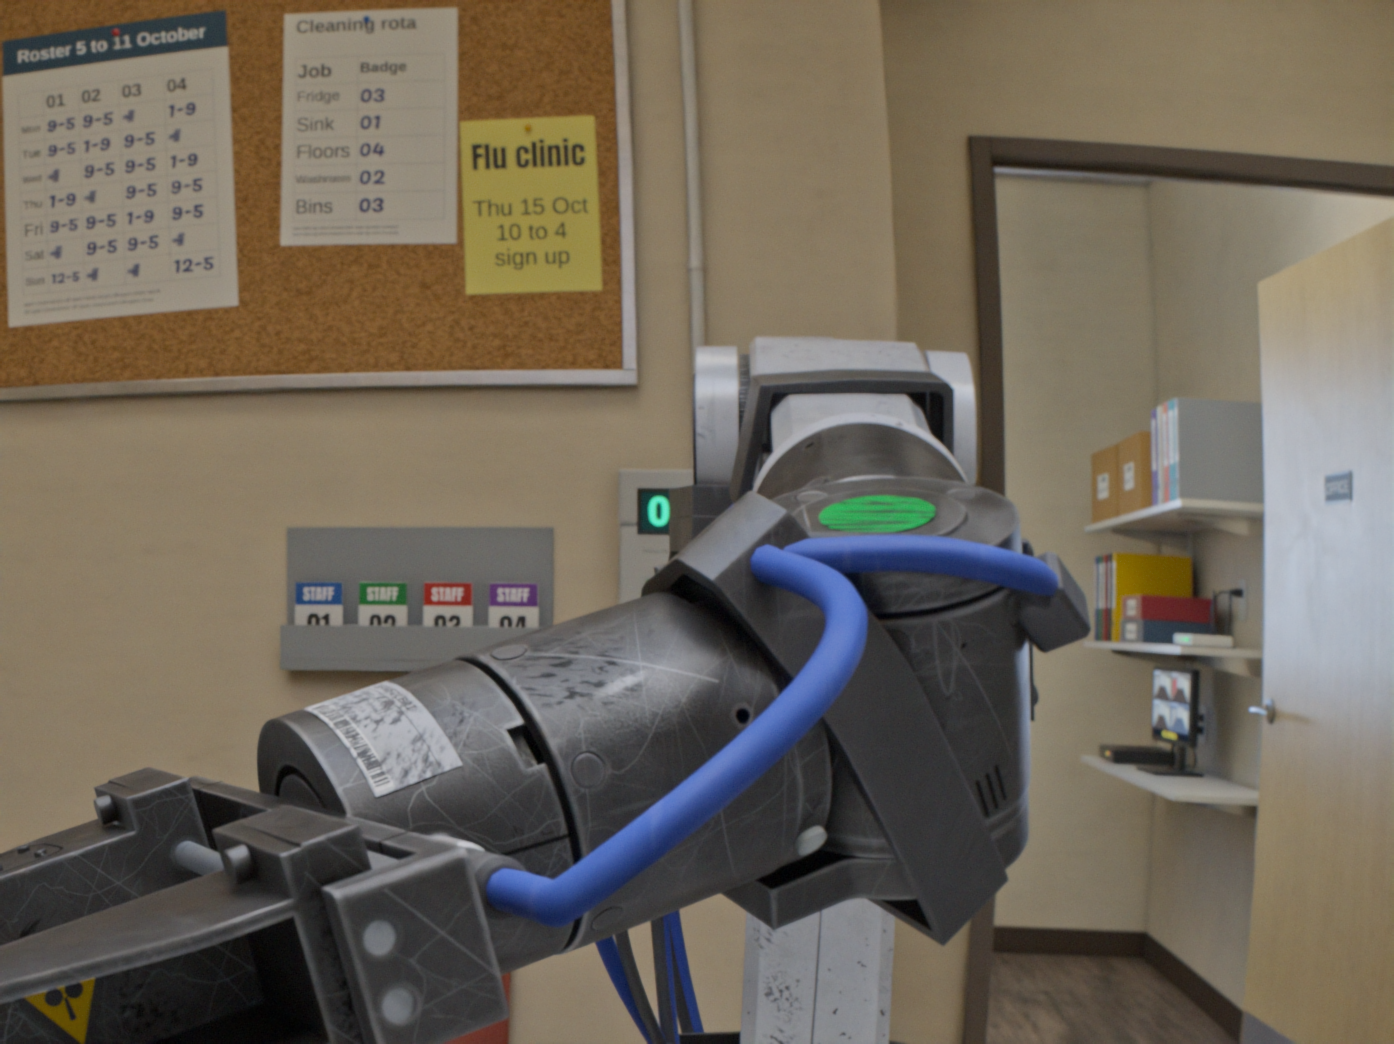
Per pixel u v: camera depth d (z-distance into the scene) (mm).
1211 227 4951
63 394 2099
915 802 329
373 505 2027
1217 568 5159
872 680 316
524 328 1939
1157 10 3007
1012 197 5947
